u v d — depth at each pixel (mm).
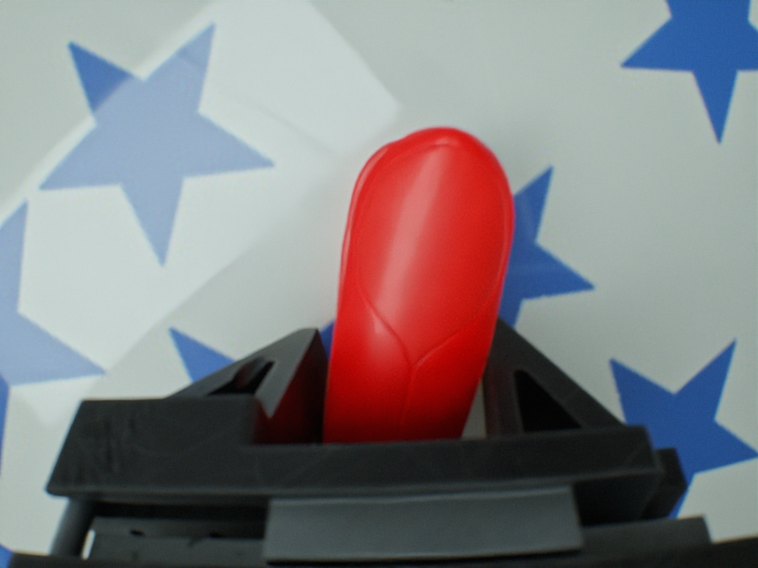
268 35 145
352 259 110
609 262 161
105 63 143
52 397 154
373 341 109
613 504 74
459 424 118
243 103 147
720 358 168
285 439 96
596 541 69
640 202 159
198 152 148
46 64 142
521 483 69
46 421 155
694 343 166
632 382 166
